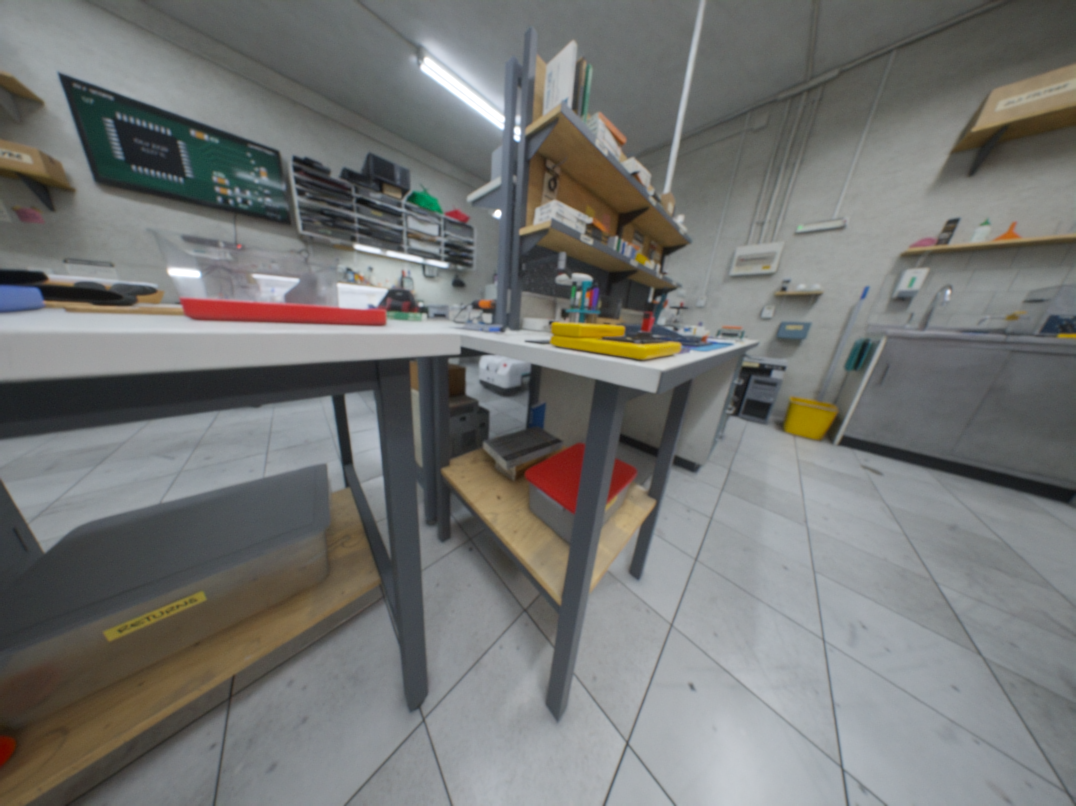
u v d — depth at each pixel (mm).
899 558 939
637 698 544
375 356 253
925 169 1762
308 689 527
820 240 2145
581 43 1878
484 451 920
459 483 736
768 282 2409
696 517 1080
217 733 467
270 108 2288
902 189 1836
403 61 2097
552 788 433
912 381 1616
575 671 580
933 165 1739
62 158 1727
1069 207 1459
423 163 3236
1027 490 1419
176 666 426
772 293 2399
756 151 2354
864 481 1437
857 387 1817
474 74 2171
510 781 437
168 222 2068
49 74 1639
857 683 590
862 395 1769
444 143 3074
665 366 268
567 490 567
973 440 1504
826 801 437
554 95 722
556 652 475
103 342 149
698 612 717
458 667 574
